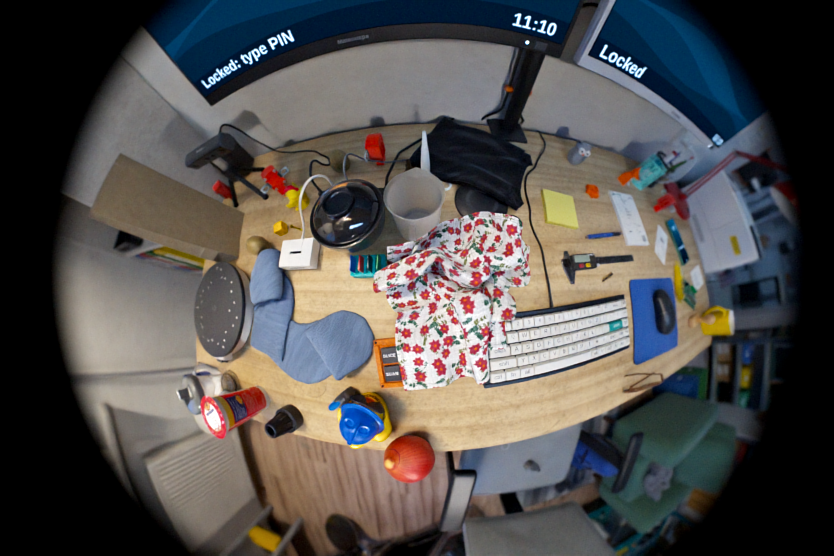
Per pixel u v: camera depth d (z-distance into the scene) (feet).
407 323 0.872
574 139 1.311
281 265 0.896
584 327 0.806
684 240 1.017
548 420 0.752
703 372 1.661
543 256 0.967
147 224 0.381
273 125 1.075
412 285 0.945
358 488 2.322
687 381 1.717
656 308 0.834
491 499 2.220
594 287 0.931
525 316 0.868
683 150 0.884
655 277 0.933
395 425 0.773
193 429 1.378
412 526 2.017
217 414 0.439
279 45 0.345
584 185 1.118
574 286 0.936
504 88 0.929
